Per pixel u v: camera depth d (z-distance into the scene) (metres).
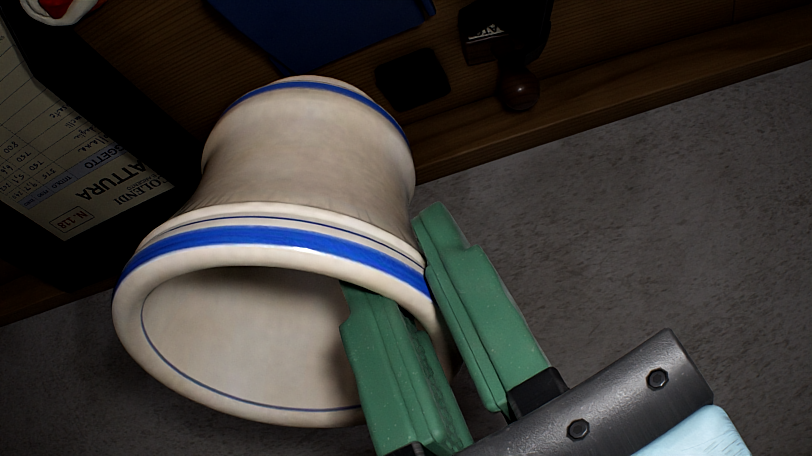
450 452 0.133
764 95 0.461
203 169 0.231
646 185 0.474
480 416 0.444
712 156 0.461
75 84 0.359
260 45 0.339
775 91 0.458
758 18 0.462
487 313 0.140
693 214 0.448
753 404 0.364
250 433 0.501
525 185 0.514
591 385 0.106
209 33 0.407
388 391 0.139
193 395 0.214
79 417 0.575
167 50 0.412
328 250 0.150
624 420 0.097
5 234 0.518
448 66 0.486
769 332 0.382
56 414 0.590
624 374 0.103
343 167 0.195
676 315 0.421
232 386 0.224
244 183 0.176
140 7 0.369
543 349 0.449
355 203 0.176
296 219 0.155
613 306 0.443
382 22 0.352
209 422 0.520
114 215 0.572
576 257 0.471
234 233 0.148
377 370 0.145
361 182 0.193
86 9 0.284
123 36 0.388
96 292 0.633
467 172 0.539
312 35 0.345
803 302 0.378
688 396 0.093
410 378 0.140
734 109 0.469
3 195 0.502
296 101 0.212
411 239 0.183
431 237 0.166
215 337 0.225
